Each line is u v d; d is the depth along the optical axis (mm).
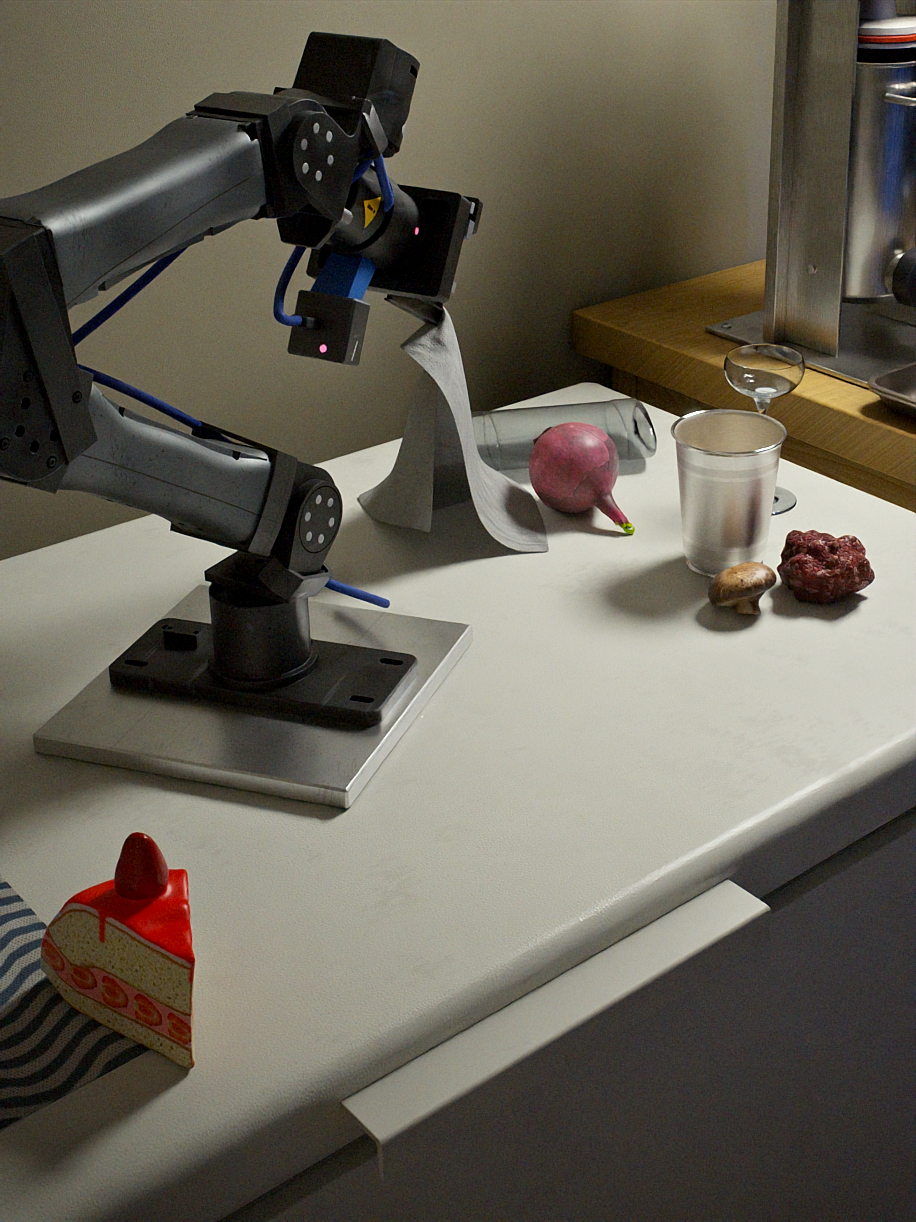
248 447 1054
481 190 1662
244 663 1091
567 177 1730
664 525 1375
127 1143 779
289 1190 844
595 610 1244
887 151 1575
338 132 1029
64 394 857
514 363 1754
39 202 874
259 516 1040
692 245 1878
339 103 1052
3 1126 786
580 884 953
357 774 1025
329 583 1105
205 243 1479
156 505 967
